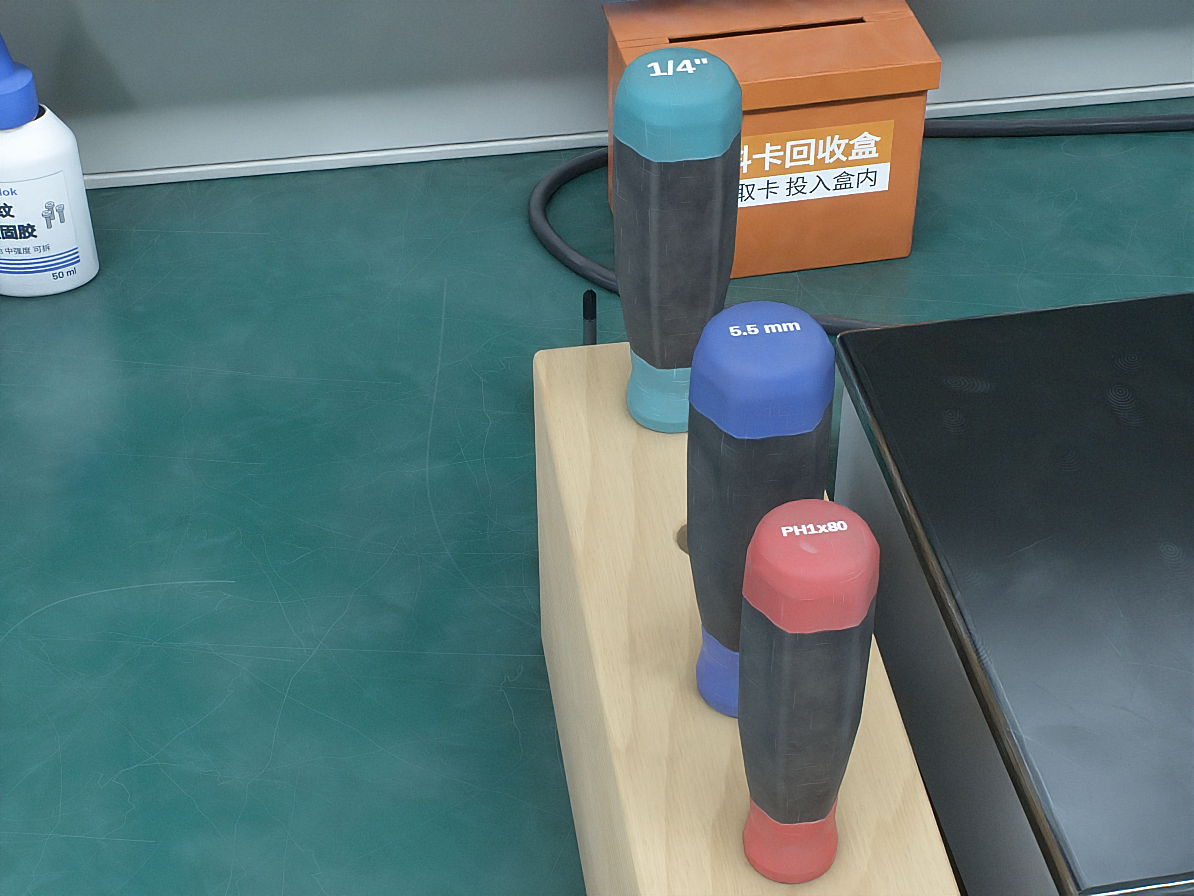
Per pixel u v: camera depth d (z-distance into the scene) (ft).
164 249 2.788
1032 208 2.847
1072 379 2.065
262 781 2.131
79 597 2.321
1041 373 2.072
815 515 1.402
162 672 2.239
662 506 1.867
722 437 1.503
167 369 2.606
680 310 1.845
